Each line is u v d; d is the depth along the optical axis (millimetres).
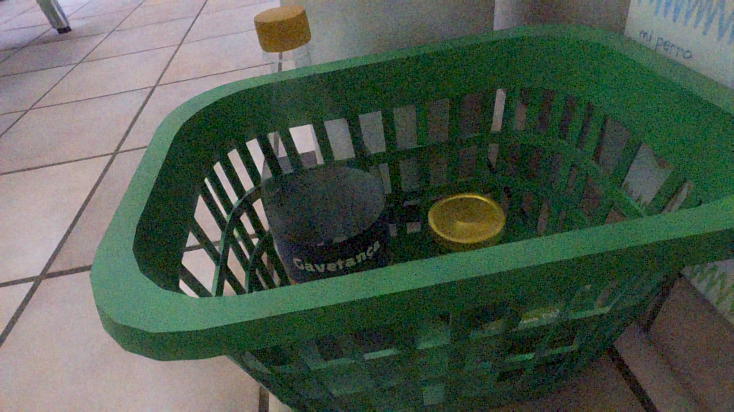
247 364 272
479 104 513
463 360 286
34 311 551
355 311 186
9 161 895
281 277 467
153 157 309
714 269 317
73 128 978
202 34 1411
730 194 231
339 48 433
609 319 268
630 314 271
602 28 396
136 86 1128
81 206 726
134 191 277
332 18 415
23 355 499
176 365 457
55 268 609
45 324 531
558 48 373
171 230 287
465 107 492
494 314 443
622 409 360
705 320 328
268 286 446
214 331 185
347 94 397
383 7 396
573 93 377
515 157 631
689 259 190
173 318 191
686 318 347
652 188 361
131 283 213
